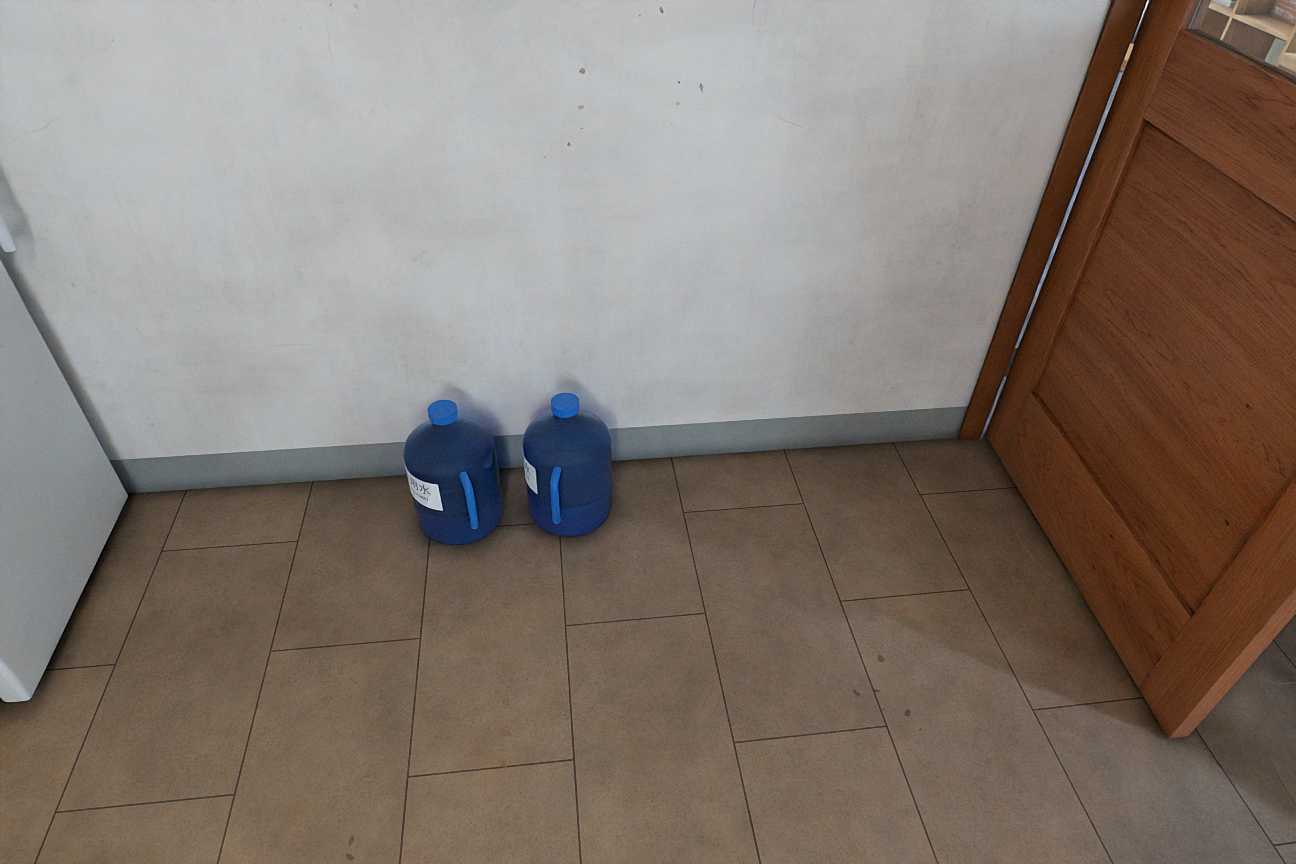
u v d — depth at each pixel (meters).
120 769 1.485
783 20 1.481
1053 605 1.816
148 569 1.831
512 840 1.409
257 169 1.537
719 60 1.513
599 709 1.600
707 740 1.557
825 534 1.959
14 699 1.523
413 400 1.930
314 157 1.536
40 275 1.618
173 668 1.644
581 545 1.915
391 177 1.579
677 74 1.520
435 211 1.635
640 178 1.643
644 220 1.704
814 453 2.175
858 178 1.702
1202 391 1.465
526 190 1.630
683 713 1.598
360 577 1.829
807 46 1.516
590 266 1.758
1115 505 1.715
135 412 1.855
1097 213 1.719
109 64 1.391
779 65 1.532
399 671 1.653
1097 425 1.768
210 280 1.670
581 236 1.710
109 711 1.570
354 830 1.415
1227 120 1.367
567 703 1.608
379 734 1.550
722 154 1.632
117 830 1.403
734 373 1.997
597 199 1.661
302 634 1.713
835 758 1.535
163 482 1.997
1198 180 1.453
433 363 1.869
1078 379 1.829
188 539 1.900
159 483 1.997
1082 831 1.442
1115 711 1.622
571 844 1.407
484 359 1.880
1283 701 1.646
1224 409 1.417
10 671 1.482
